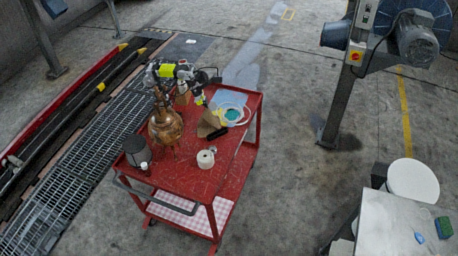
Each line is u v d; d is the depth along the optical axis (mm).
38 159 2321
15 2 3179
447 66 3412
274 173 2253
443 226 953
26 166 2189
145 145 1330
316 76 3167
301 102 2851
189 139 1552
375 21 1700
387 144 2431
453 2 3200
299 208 2025
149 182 1323
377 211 1066
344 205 2023
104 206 2037
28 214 2005
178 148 1508
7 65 3384
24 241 1898
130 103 2919
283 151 2410
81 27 4411
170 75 1352
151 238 1867
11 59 3427
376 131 2550
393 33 1667
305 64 3341
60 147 2447
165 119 1237
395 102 2846
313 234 1873
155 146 1520
